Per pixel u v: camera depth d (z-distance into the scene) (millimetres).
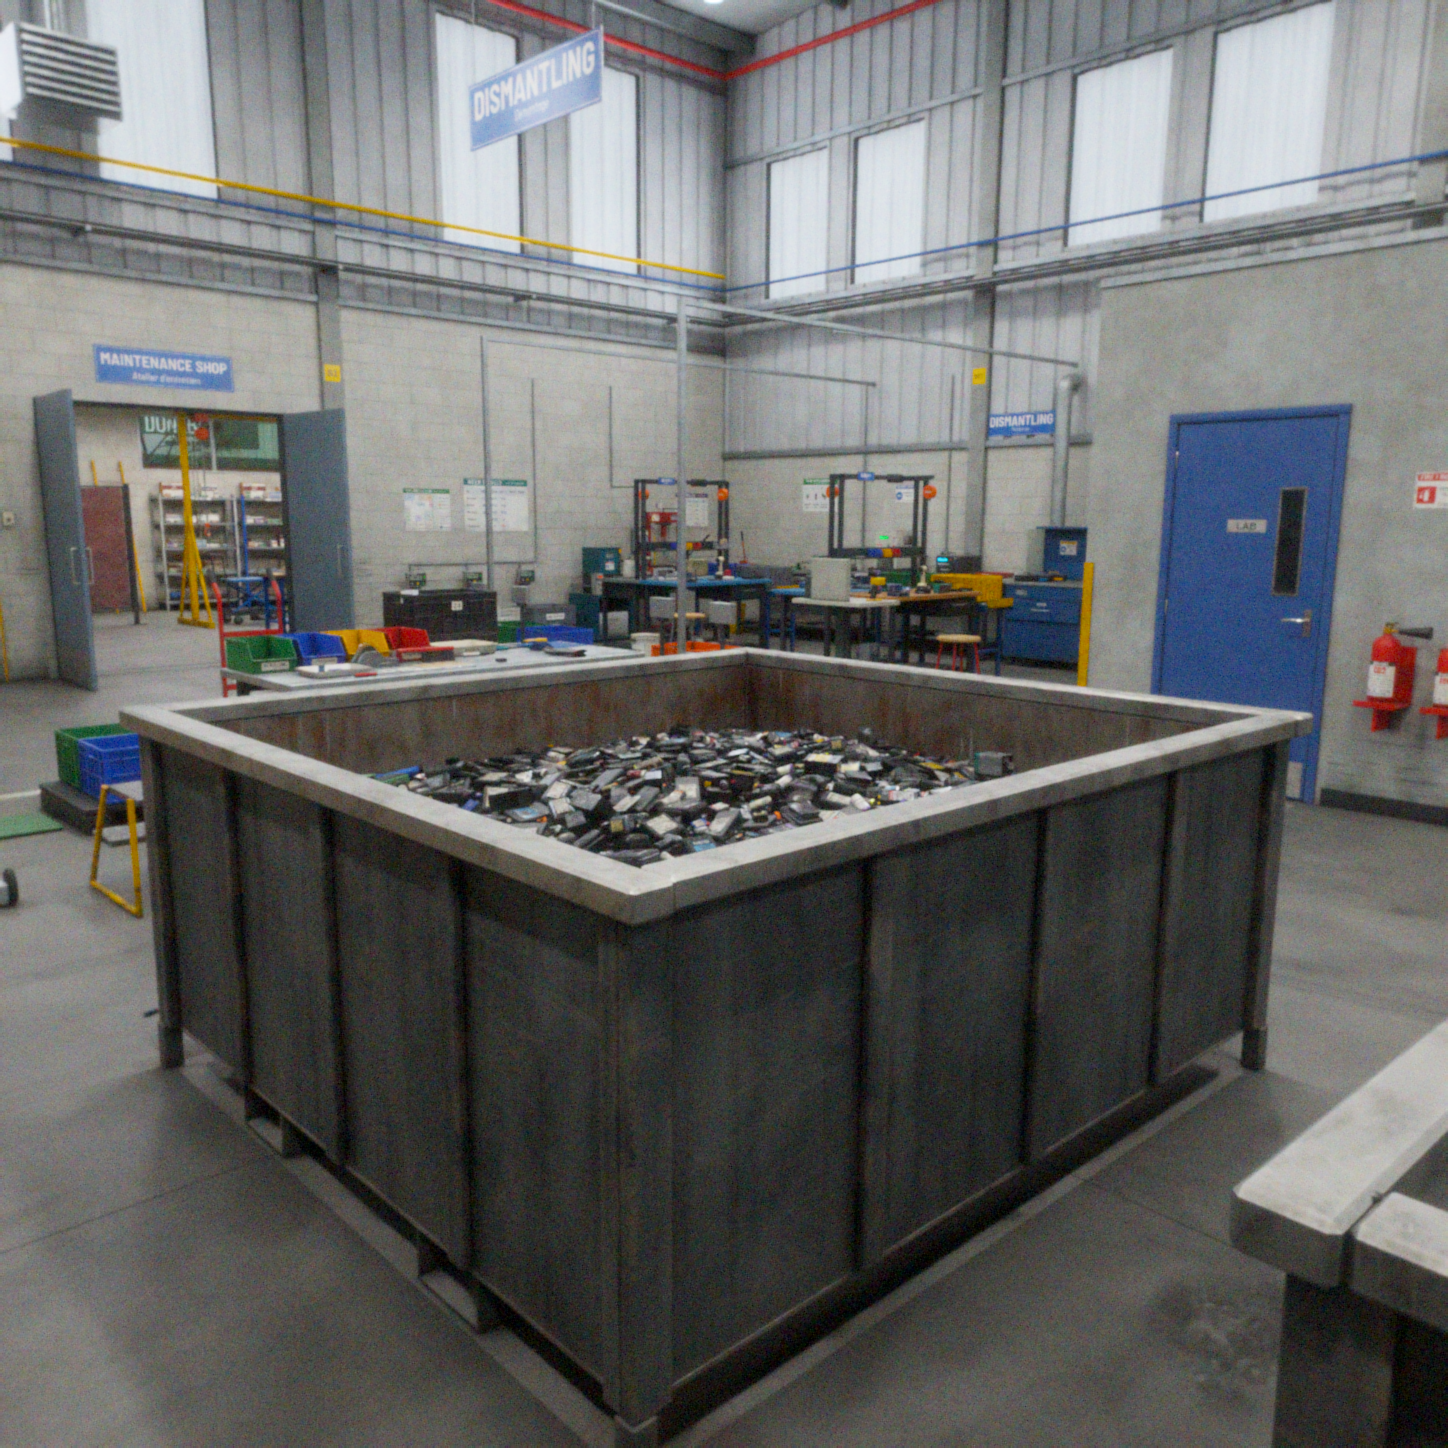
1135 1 12203
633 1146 1897
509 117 9791
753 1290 2189
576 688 4358
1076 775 2601
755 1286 2191
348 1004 2664
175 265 11973
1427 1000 4096
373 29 13031
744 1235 2153
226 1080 3465
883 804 3327
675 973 1954
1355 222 10686
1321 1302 1003
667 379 16306
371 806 2340
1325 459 6630
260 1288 2543
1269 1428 2175
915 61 14151
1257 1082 3491
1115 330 7418
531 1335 2400
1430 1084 1180
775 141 15806
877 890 2241
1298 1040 3773
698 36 15299
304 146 12668
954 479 14370
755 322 16233
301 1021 2868
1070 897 2771
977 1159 2646
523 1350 2357
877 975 2274
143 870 5481
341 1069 2717
